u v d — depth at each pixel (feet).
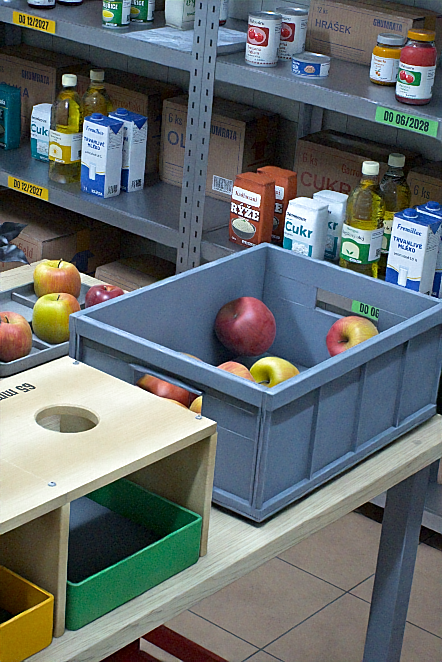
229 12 12.559
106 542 5.183
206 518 5.160
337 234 11.117
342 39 11.167
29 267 7.728
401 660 9.577
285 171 11.377
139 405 5.096
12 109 13.076
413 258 10.335
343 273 6.448
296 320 6.677
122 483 5.333
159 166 12.690
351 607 10.109
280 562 10.575
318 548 10.798
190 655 7.386
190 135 11.163
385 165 11.222
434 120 9.773
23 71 13.488
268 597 10.141
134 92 12.667
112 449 4.779
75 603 4.689
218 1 10.666
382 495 10.872
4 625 4.431
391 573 6.589
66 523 4.542
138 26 11.779
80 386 5.198
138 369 5.579
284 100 12.424
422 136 11.644
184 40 11.416
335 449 5.781
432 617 10.074
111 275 12.713
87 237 13.261
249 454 5.384
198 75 10.964
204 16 10.784
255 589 10.221
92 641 4.694
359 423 5.830
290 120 12.437
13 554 4.716
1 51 13.660
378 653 6.760
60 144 12.312
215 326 6.450
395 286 6.317
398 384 6.054
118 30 11.570
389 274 10.503
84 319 5.696
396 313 6.333
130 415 5.018
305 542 10.862
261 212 11.134
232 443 5.421
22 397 5.078
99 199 12.134
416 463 6.110
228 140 12.151
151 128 12.735
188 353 6.418
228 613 9.919
